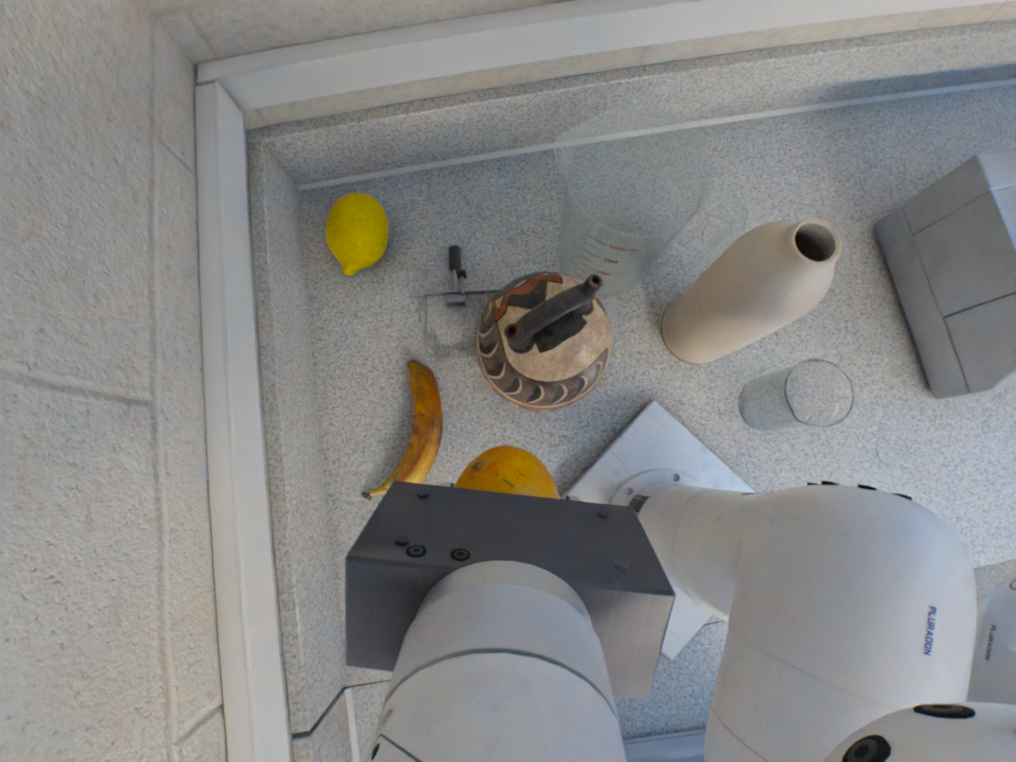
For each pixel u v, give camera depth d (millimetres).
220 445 342
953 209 449
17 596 194
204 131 394
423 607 159
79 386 244
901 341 528
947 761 58
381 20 403
